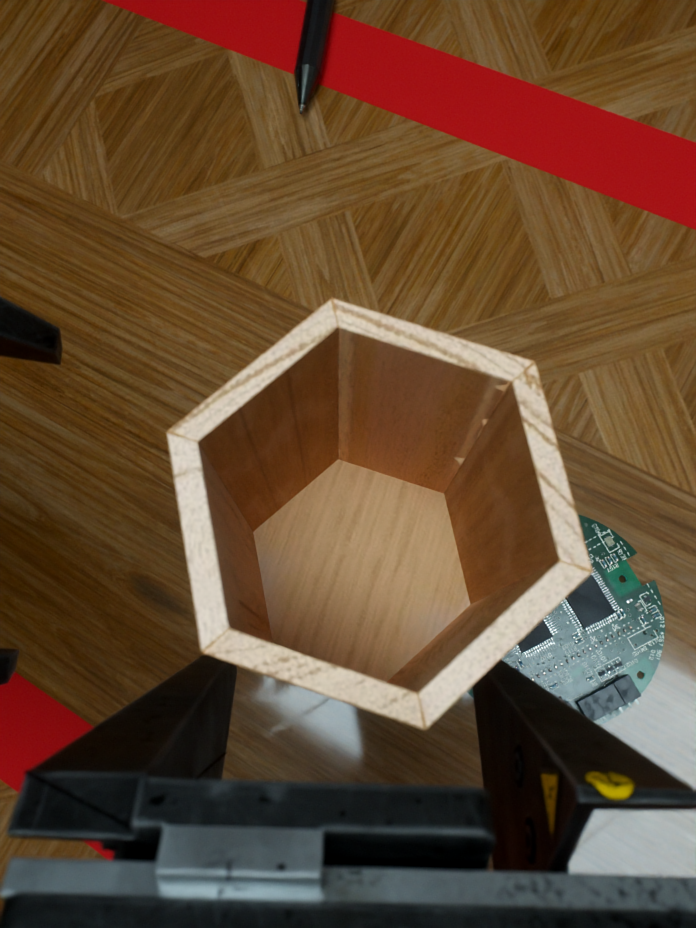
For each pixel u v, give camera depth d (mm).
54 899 110
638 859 302
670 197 360
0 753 349
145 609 354
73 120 420
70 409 382
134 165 408
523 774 158
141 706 161
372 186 384
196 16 423
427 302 367
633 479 334
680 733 310
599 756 138
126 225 401
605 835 306
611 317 352
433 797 117
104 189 407
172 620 351
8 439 383
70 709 349
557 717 162
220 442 181
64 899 110
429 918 109
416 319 365
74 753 133
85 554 364
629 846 304
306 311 375
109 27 431
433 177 381
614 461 337
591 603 316
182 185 401
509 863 169
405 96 393
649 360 345
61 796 121
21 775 345
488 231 370
